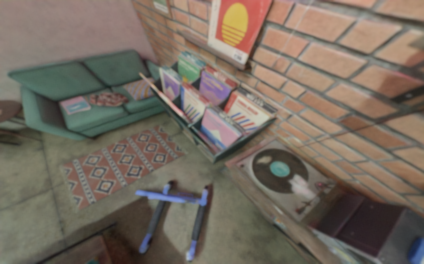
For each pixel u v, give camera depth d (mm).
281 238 1087
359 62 340
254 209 1199
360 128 434
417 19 246
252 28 469
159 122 1726
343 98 421
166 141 1560
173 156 1455
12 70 1091
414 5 239
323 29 351
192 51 933
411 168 408
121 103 1297
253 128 769
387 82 328
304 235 544
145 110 1487
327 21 335
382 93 347
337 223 481
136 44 1423
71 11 1006
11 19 904
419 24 252
